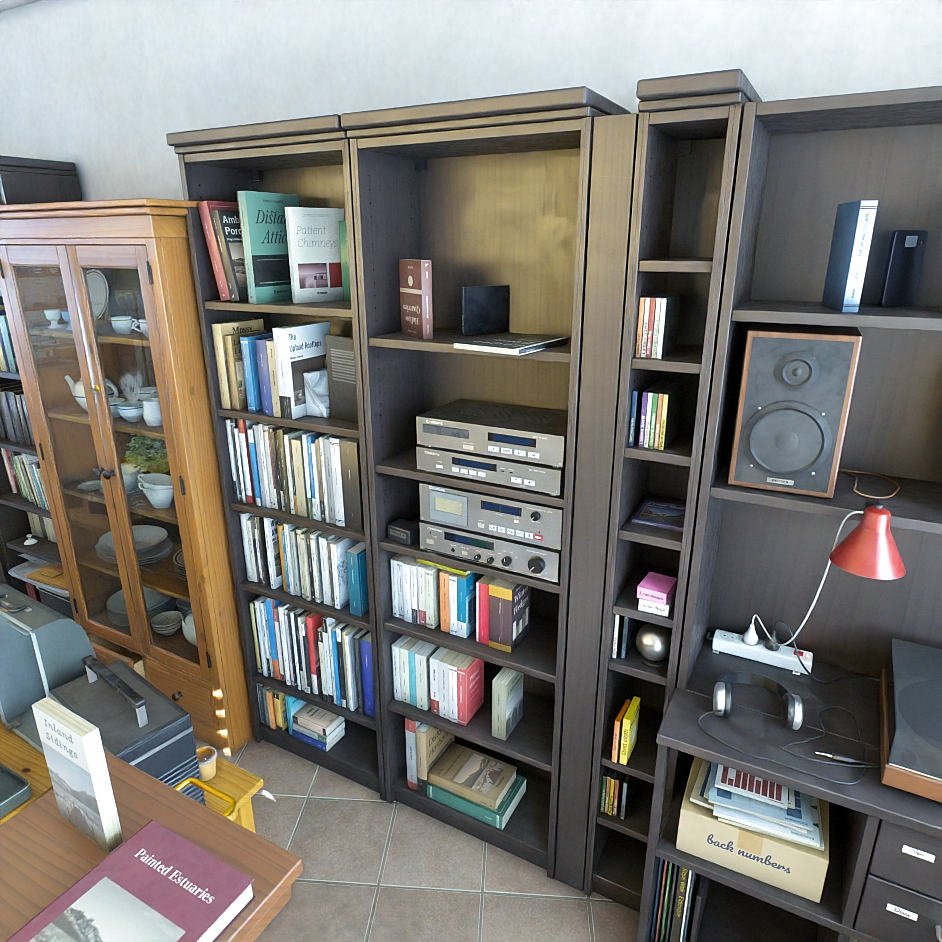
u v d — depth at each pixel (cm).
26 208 203.7
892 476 148.1
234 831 92.0
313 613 225.4
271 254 193.5
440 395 199.8
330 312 177.8
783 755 137.8
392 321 182.4
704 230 152.4
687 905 164.1
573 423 152.3
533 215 170.5
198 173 191.3
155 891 80.3
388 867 201.2
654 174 136.3
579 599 165.5
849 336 124.5
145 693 157.8
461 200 178.8
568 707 176.7
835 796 128.5
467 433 167.8
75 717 86.2
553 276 172.6
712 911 179.3
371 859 203.8
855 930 136.5
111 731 145.6
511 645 186.1
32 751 180.5
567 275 170.7
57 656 166.1
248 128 168.3
